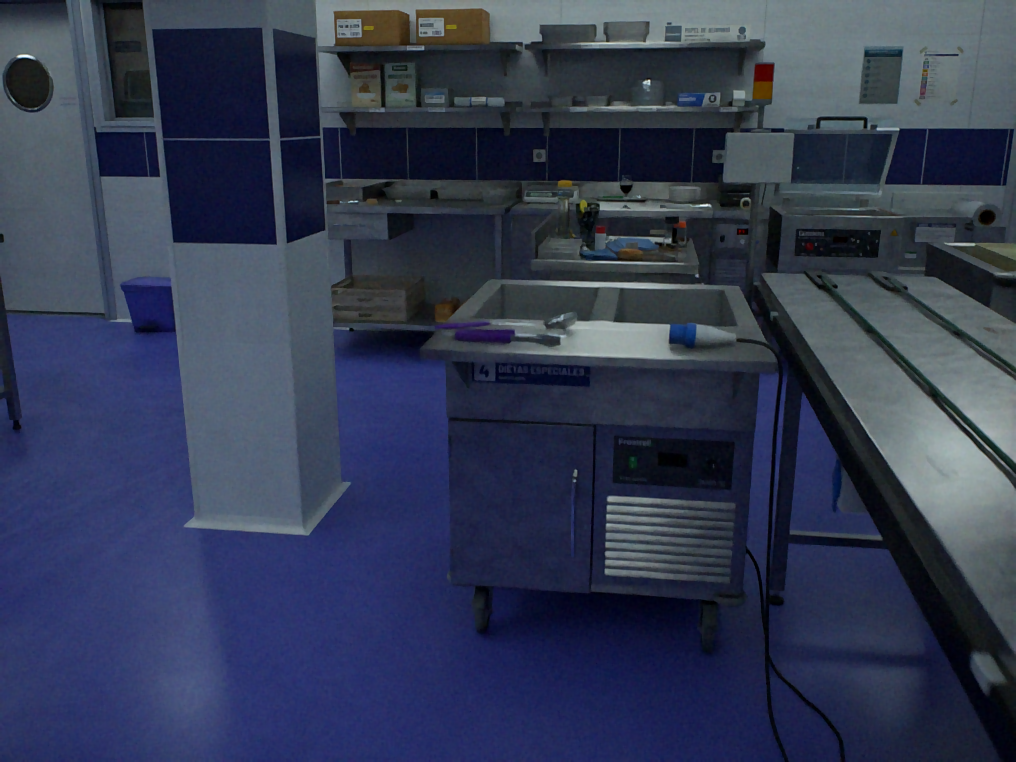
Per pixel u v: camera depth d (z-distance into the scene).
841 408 1.727
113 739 2.157
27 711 2.259
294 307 3.080
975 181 5.470
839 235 4.996
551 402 2.334
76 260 6.658
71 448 4.041
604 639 2.568
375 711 2.258
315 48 3.173
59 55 6.265
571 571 2.454
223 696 2.317
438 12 5.391
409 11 5.687
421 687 2.353
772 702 2.293
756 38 5.437
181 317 3.089
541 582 2.476
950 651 1.019
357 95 5.727
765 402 4.688
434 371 5.255
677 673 2.412
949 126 5.410
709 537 2.382
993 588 1.020
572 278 3.402
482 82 5.737
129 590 2.834
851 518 3.339
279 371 3.089
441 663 2.456
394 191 5.695
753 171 2.849
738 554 2.383
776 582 2.729
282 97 2.909
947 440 1.484
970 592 1.024
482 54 5.692
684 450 2.329
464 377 2.301
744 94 5.311
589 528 2.413
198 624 2.644
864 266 5.023
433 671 2.421
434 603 2.758
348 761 2.084
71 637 2.579
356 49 5.504
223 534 3.212
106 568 2.971
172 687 2.353
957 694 2.324
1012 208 5.469
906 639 2.568
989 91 5.329
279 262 2.982
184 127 2.910
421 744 2.140
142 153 6.191
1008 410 1.634
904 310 2.472
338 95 5.892
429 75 5.774
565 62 5.632
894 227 4.945
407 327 5.515
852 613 2.702
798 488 3.607
